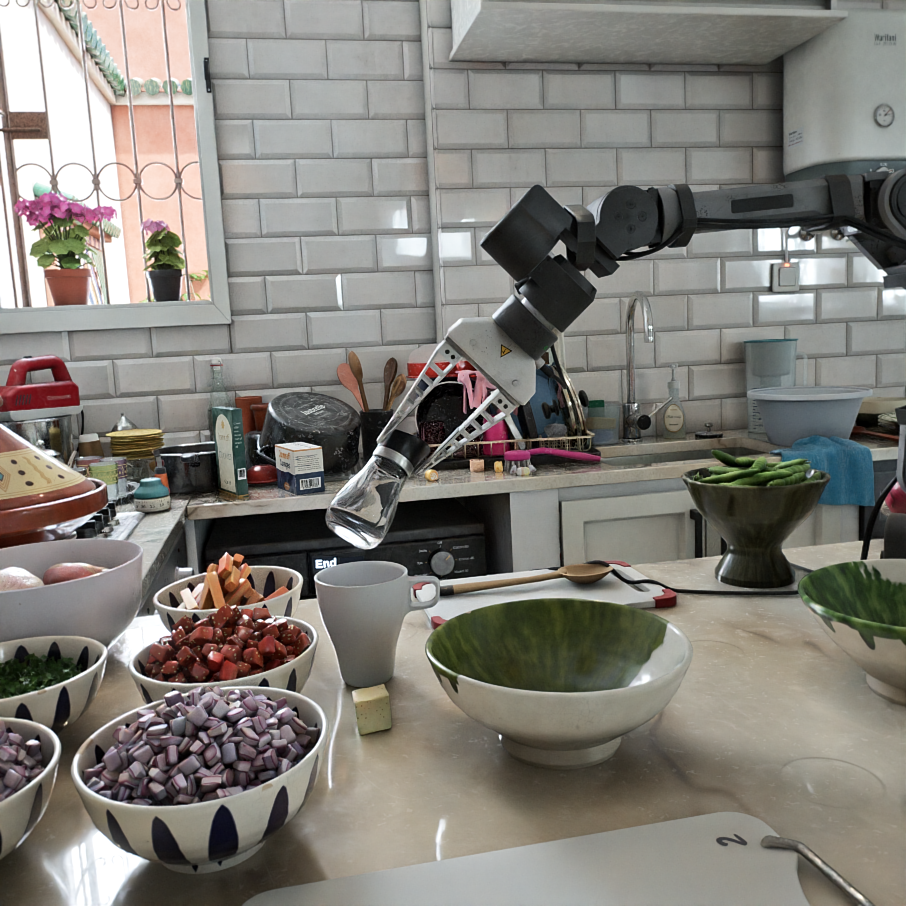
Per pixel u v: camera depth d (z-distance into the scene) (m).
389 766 0.619
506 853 0.496
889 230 0.814
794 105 2.241
